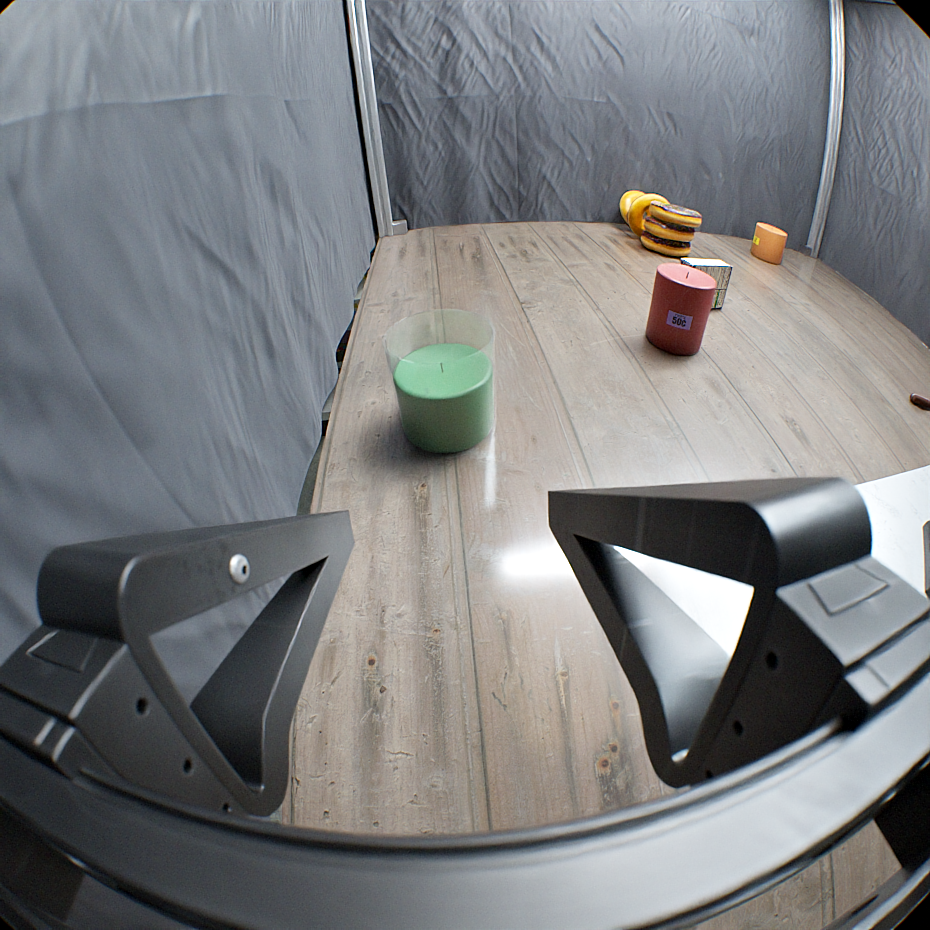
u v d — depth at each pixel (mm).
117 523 117
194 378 175
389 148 695
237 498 211
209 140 165
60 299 84
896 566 208
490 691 218
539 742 194
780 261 695
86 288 96
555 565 271
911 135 283
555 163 725
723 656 59
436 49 536
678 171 714
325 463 352
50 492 86
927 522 217
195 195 168
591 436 351
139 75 92
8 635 61
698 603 239
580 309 513
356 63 520
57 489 89
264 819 157
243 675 65
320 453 1387
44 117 50
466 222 827
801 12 285
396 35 502
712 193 742
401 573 276
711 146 653
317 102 358
